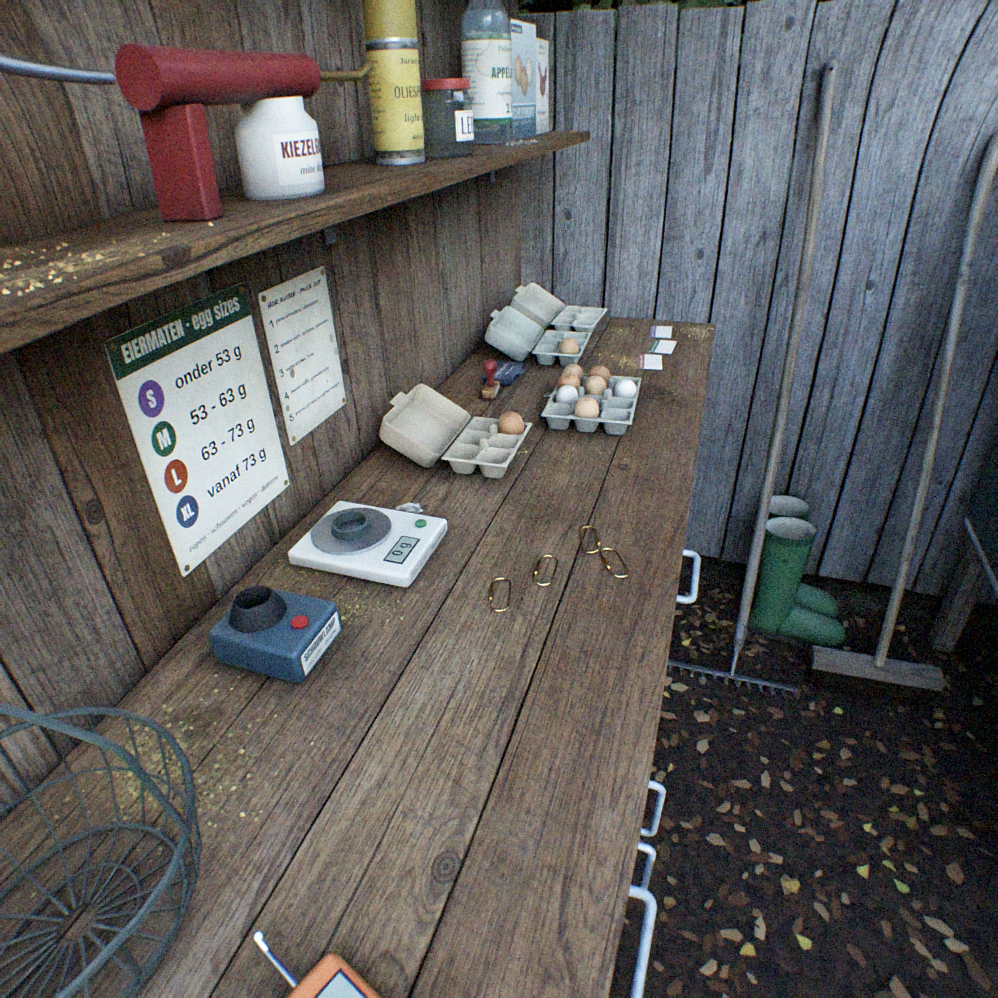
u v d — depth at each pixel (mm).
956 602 1715
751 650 1852
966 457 1709
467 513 923
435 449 1071
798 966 1154
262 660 657
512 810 541
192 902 474
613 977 1152
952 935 1204
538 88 1329
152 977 434
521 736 604
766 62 1408
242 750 595
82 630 605
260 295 780
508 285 1701
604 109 1576
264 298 786
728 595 2051
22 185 483
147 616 686
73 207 527
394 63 764
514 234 1684
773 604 1820
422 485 993
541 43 1309
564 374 1202
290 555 819
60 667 584
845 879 1283
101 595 623
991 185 1390
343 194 594
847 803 1431
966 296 1514
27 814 537
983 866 1304
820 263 1596
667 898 1270
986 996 1149
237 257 457
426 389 1124
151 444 655
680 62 1467
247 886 486
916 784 1457
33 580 547
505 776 569
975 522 1604
